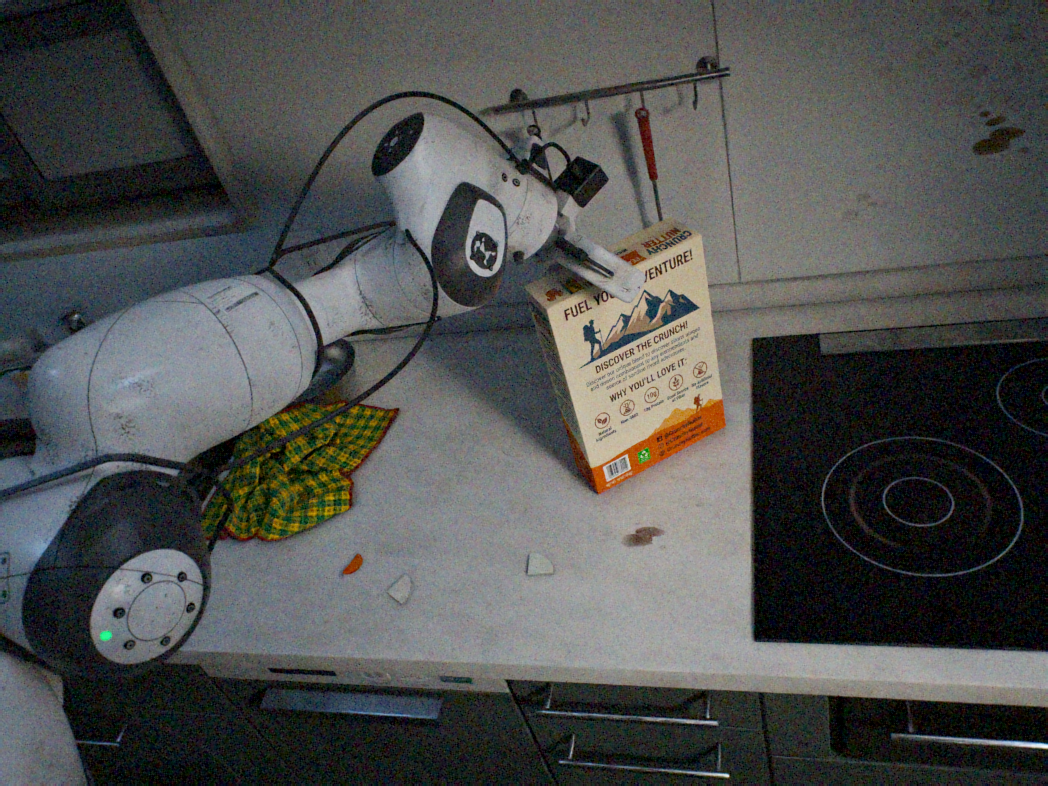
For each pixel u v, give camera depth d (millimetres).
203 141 1313
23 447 1685
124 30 1294
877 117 1100
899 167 1139
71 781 527
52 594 450
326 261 1425
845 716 930
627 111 1157
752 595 933
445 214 730
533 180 823
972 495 957
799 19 1039
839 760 999
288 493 1197
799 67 1076
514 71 1149
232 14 1171
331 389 1322
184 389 527
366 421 1333
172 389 522
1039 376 1068
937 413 1062
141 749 1407
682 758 1068
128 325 527
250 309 571
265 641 1049
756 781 1072
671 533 1025
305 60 1196
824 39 1049
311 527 1186
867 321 1235
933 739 850
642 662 903
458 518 1130
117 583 459
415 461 1239
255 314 571
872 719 923
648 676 903
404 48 1157
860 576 913
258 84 1235
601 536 1048
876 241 1218
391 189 740
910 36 1028
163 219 1419
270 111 1261
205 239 1450
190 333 538
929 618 858
